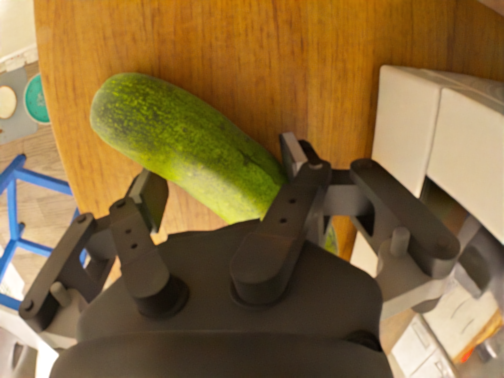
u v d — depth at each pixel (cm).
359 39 14.7
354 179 10.3
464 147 9.5
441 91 10.2
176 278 7.5
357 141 18.2
